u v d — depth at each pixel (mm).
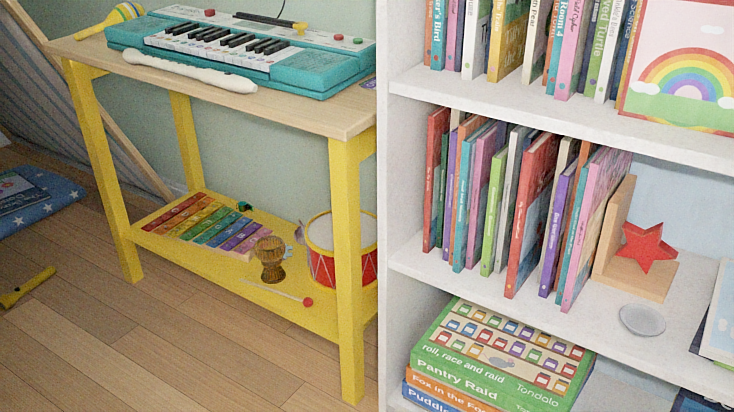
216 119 1588
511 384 1013
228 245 1402
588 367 1070
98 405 1257
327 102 973
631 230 912
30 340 1416
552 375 1027
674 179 963
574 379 1020
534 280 944
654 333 823
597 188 786
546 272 885
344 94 1000
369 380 1303
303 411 1238
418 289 1140
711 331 796
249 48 1060
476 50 807
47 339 1418
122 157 1651
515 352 1072
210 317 1472
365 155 1001
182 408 1248
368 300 1280
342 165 949
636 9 677
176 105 1535
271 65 995
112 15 1282
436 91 796
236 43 1086
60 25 1802
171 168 1815
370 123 936
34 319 1475
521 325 1128
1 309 1500
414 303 1144
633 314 864
